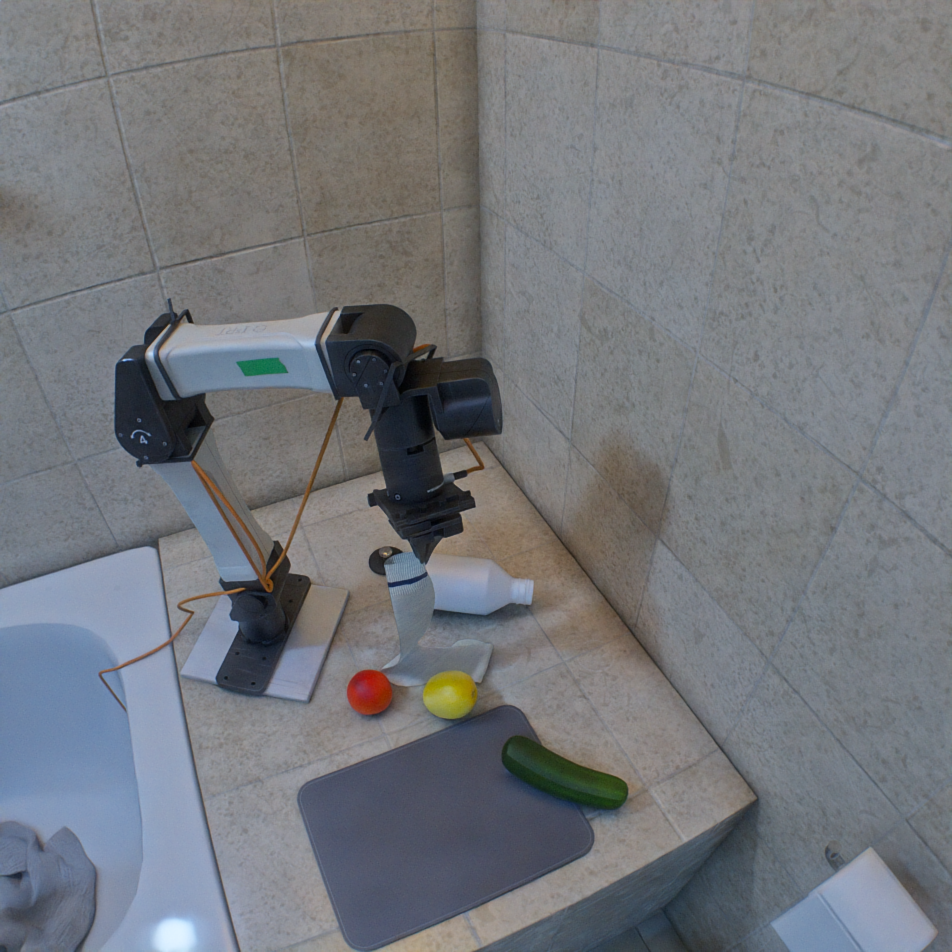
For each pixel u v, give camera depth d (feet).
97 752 3.615
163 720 2.623
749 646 2.167
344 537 3.442
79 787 3.659
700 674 2.508
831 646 1.790
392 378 1.821
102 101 2.155
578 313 2.592
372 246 3.009
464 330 3.513
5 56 1.897
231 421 3.243
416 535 2.029
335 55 2.421
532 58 2.285
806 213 1.456
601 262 2.334
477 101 2.779
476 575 2.904
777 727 2.122
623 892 2.365
